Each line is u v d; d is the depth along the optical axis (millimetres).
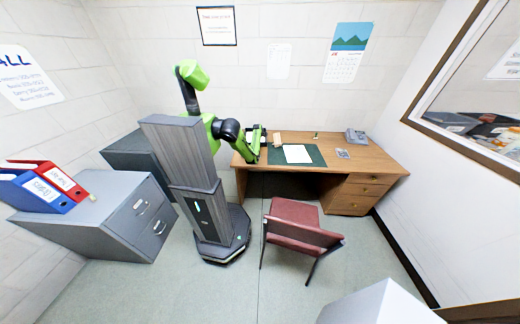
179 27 1213
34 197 770
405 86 1290
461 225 891
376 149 1385
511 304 697
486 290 782
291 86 1433
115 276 1187
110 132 1420
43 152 995
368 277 1178
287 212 1137
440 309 967
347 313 637
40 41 962
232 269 1223
